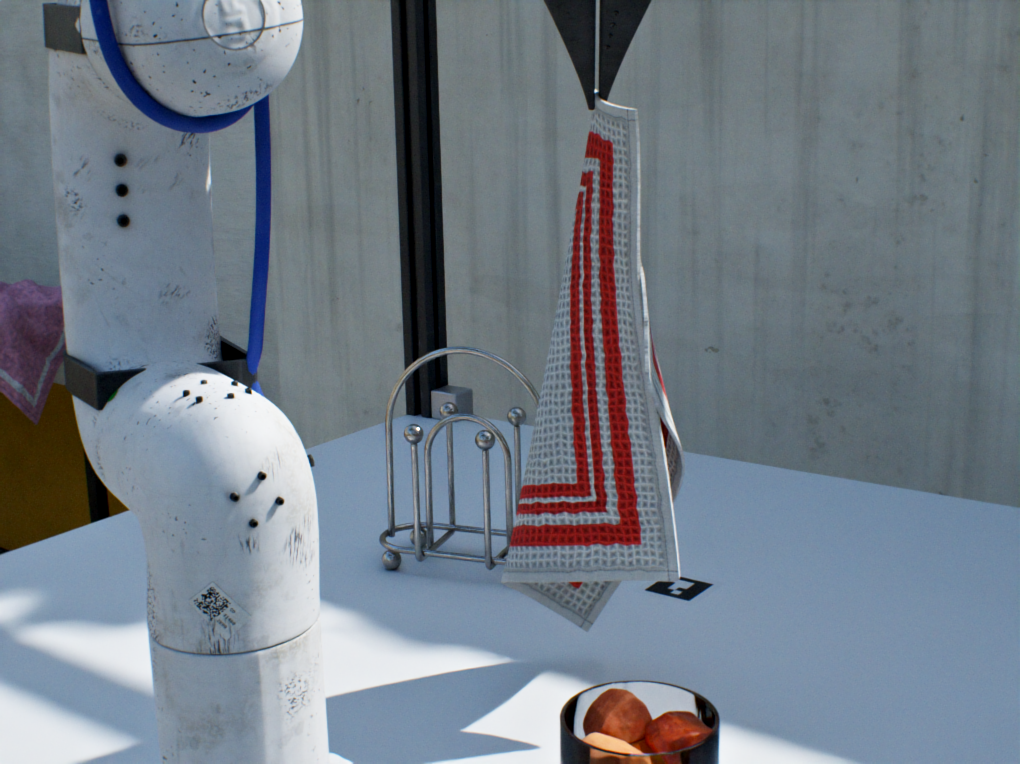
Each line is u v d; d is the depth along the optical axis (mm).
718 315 1700
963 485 1547
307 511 598
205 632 583
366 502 1362
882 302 1564
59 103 638
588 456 887
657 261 1739
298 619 602
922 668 963
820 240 1596
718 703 920
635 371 855
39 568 1199
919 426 1566
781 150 1604
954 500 1323
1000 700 911
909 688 933
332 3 1990
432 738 882
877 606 1074
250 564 579
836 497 1342
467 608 1093
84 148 642
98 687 964
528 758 854
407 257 1645
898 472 1593
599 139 854
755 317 1669
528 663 990
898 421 1581
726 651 1001
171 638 590
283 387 2219
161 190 661
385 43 1943
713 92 1643
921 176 1506
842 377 1613
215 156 2905
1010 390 1492
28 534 3662
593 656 999
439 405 1664
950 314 1517
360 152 2014
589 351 878
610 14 776
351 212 2049
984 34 1433
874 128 1529
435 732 890
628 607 1087
